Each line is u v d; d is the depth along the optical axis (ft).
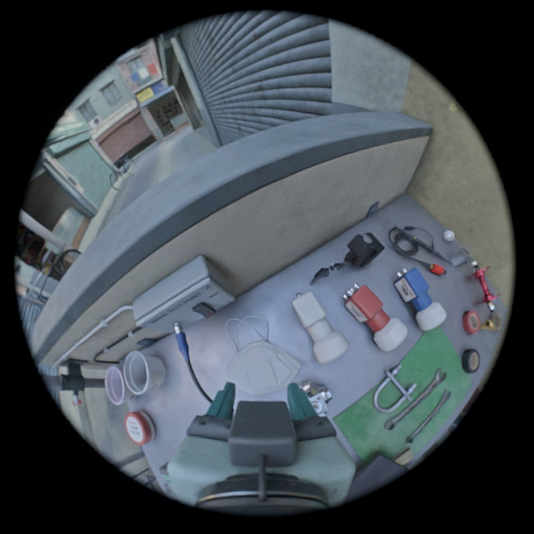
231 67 2.485
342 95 1.140
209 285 0.583
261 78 2.157
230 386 0.448
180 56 3.605
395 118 0.647
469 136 0.363
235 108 4.208
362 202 0.988
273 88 2.194
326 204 0.807
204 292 0.602
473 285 0.653
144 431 0.573
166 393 0.819
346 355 0.773
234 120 4.903
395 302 0.836
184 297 0.560
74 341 0.519
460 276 0.733
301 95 1.834
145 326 0.557
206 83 4.429
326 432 0.194
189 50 3.027
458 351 0.516
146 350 1.012
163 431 0.658
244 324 0.996
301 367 0.799
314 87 1.552
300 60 1.274
